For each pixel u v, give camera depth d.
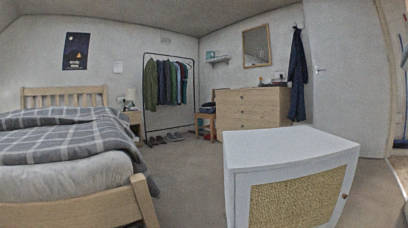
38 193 0.161
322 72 1.469
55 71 1.189
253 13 2.118
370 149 1.074
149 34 2.313
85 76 1.561
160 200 0.843
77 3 1.084
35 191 0.154
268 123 1.652
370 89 1.096
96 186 0.349
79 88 1.458
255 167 0.350
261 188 0.357
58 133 0.457
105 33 1.732
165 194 0.923
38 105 0.986
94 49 1.632
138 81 2.219
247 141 0.559
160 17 2.064
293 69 1.597
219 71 2.756
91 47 1.591
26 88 0.800
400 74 0.891
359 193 0.658
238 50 2.438
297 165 0.356
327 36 1.381
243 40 2.335
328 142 0.451
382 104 1.001
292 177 0.357
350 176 0.372
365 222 0.401
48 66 1.092
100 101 1.749
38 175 0.188
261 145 0.504
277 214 0.362
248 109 1.834
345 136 1.294
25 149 0.202
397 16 0.790
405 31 0.757
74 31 1.340
